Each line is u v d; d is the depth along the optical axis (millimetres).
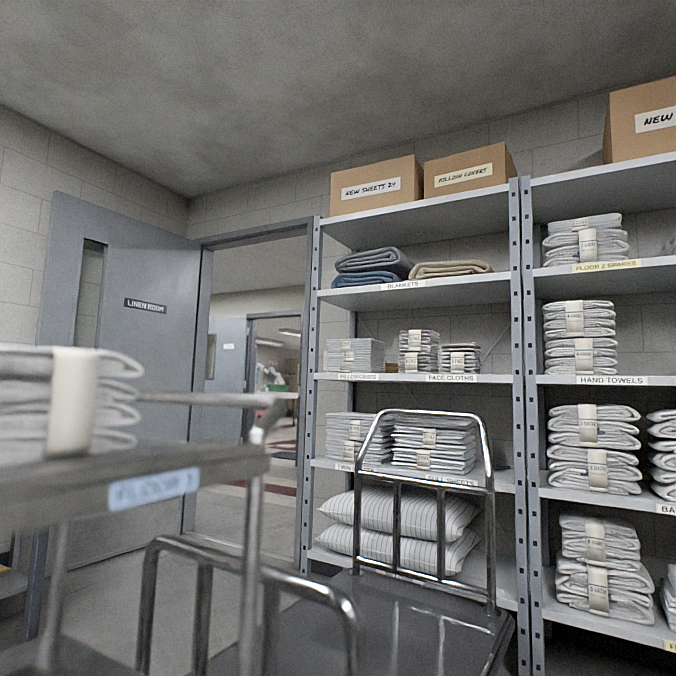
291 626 1333
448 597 1551
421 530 1717
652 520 1723
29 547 2177
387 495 1934
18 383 506
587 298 1930
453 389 2167
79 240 2446
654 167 1503
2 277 2220
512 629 1389
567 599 1502
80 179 2591
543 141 2106
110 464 421
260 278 5704
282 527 3173
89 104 2228
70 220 2410
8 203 2255
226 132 2437
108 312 2569
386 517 1796
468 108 2169
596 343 1540
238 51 1844
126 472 436
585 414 1523
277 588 765
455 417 1688
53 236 2333
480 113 2205
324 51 1830
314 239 2135
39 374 534
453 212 1929
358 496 1755
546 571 1787
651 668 1649
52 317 2312
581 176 1586
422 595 1560
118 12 1668
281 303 6103
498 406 2055
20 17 1705
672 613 1365
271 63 1907
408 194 1985
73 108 2264
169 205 3159
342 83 2018
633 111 1567
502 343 2081
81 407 553
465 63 1873
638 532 1739
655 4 1566
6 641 1696
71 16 1693
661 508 1353
